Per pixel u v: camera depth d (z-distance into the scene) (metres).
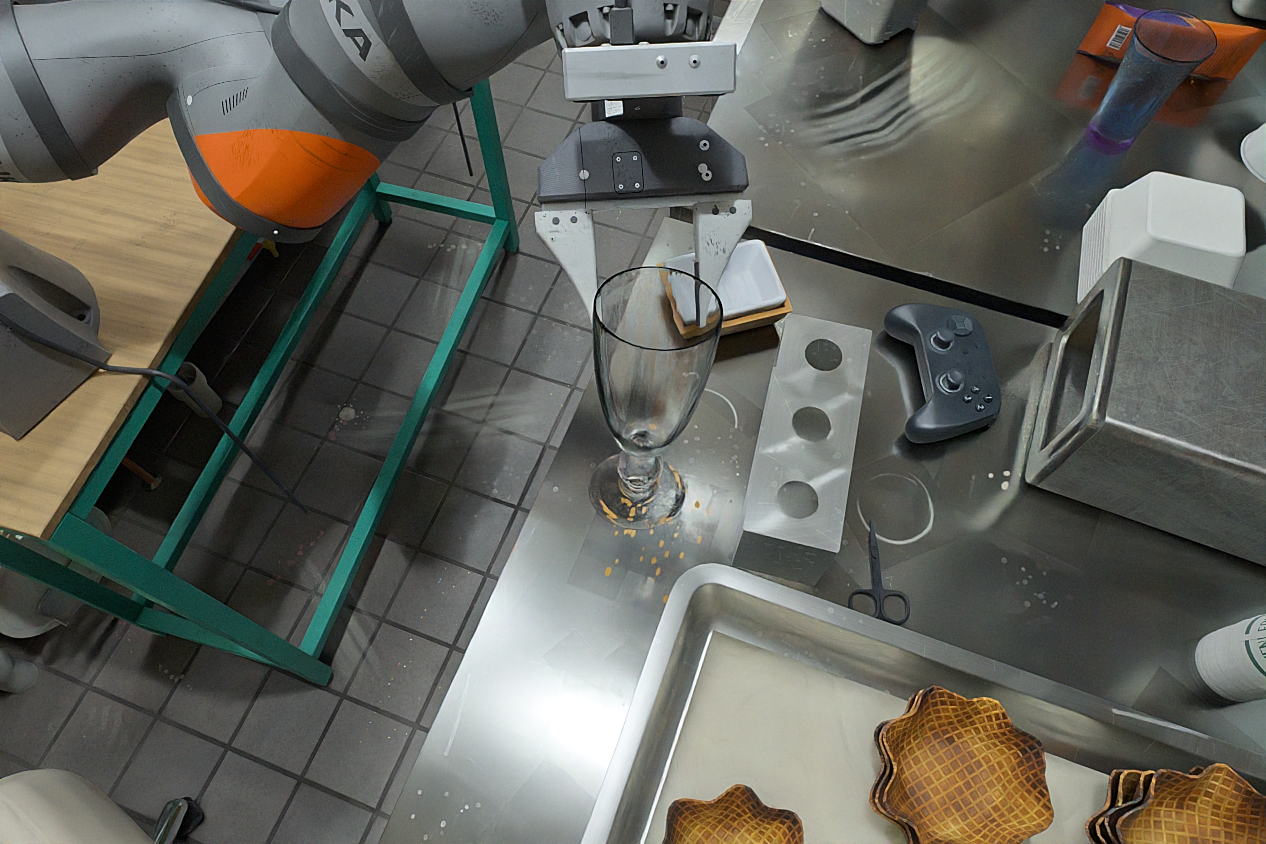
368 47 0.573
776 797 0.693
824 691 0.732
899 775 0.659
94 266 0.984
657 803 0.691
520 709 0.730
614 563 0.790
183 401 1.916
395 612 1.690
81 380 0.905
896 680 0.732
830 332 0.790
